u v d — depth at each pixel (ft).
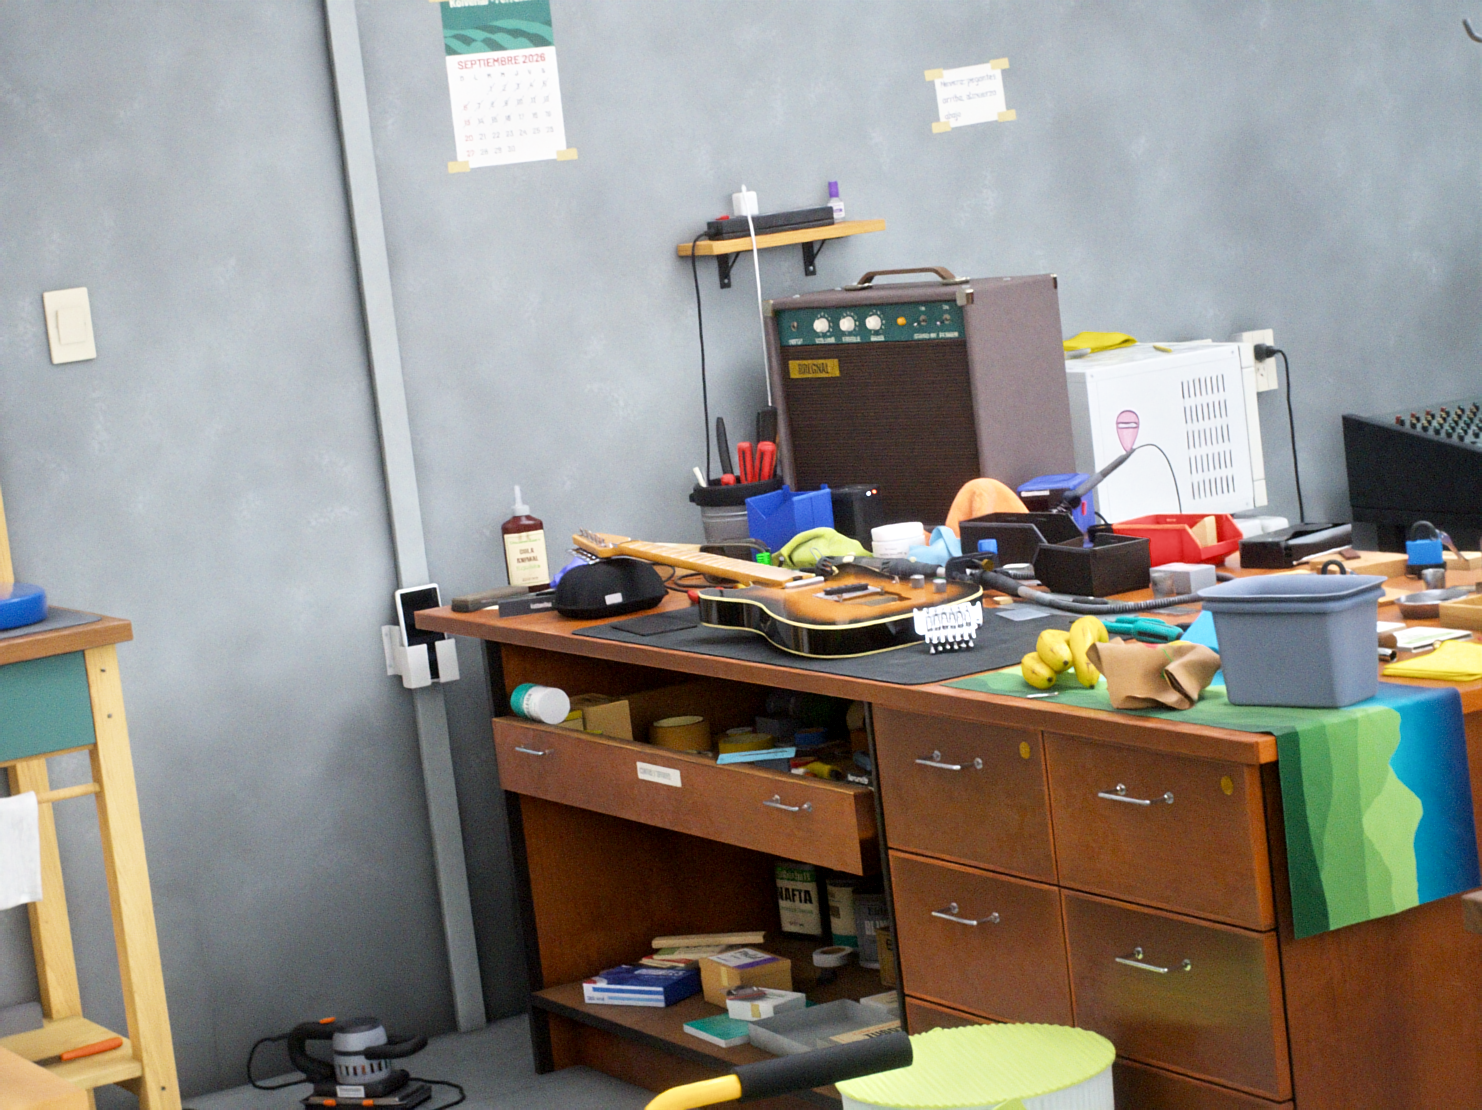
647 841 19.618
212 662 19.648
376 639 20.138
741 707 19.724
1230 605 13.945
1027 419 19.846
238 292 19.614
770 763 16.962
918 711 15.451
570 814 19.369
